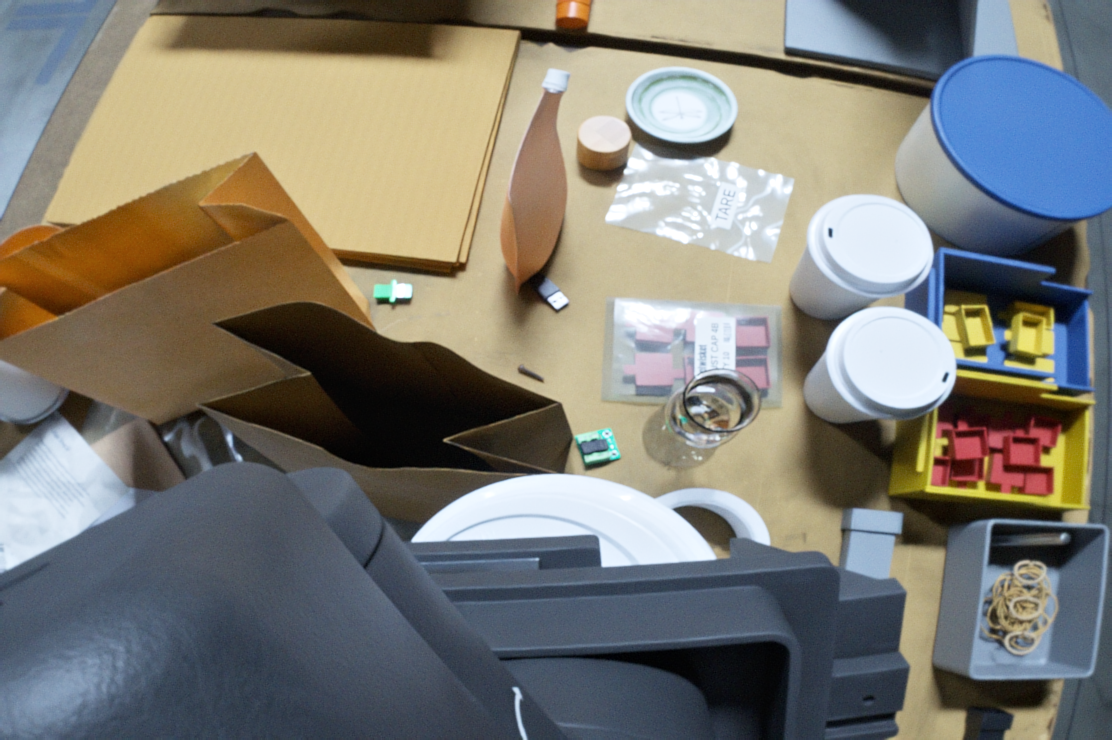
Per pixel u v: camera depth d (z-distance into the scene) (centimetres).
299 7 77.7
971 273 63.6
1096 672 136.8
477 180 69.1
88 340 45.8
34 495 63.2
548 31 76.5
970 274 63.9
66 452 64.4
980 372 60.2
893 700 16.9
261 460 64.5
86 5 188.3
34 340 43.2
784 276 68.2
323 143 70.4
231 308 50.0
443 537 21.4
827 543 61.8
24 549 61.6
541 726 6.8
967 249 68.5
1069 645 55.4
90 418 65.7
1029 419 62.8
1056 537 47.6
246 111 71.7
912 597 60.4
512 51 72.9
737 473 63.6
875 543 59.7
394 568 6.3
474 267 68.8
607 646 12.8
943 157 60.7
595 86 73.9
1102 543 54.7
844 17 74.9
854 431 64.3
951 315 65.9
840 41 74.0
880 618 17.2
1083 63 178.1
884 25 74.7
